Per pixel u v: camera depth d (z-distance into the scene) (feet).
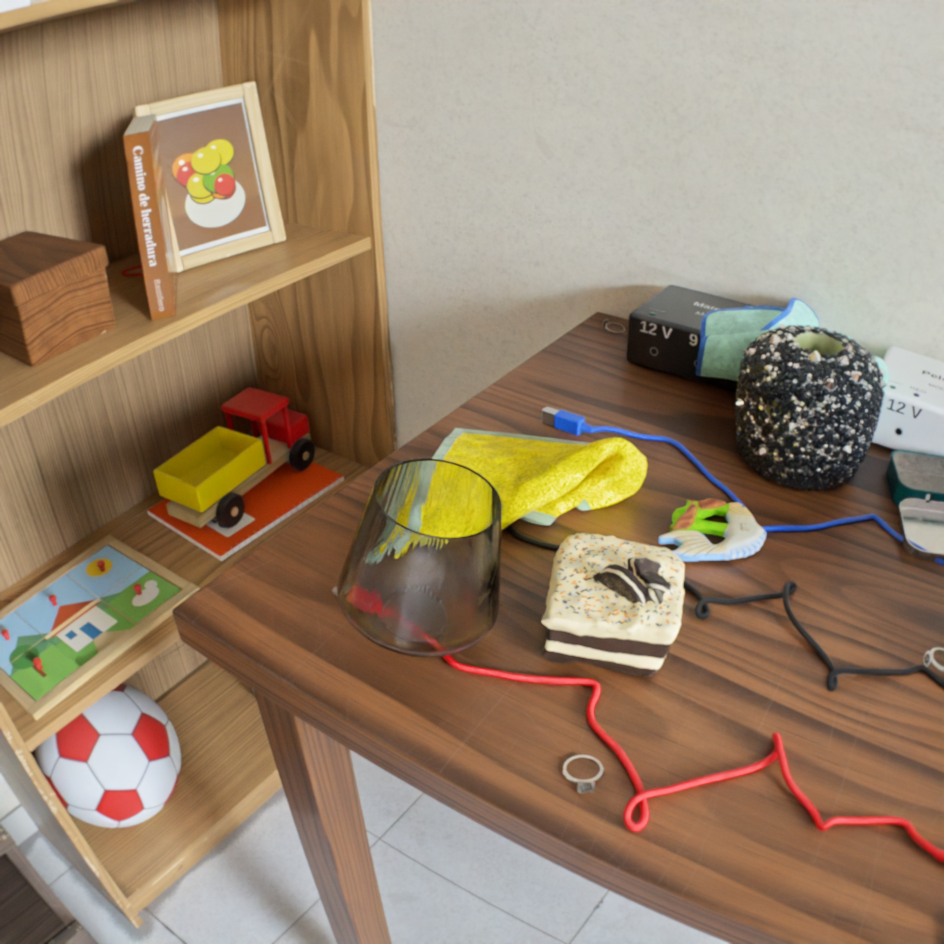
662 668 1.560
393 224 3.370
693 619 1.669
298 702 1.556
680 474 2.108
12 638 3.029
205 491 3.448
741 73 2.263
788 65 2.159
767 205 2.436
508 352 3.342
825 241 2.376
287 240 3.386
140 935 3.327
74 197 3.050
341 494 2.068
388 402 3.808
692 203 2.588
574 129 2.701
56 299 2.461
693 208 2.594
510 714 1.481
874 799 1.252
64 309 2.500
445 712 1.489
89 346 2.582
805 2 2.013
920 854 1.135
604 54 2.493
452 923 3.481
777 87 2.218
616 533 1.914
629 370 2.593
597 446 1.955
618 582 1.532
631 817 1.281
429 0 2.743
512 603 1.729
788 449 1.958
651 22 2.340
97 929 3.319
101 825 3.363
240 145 3.153
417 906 3.563
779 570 1.783
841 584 1.732
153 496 3.910
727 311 2.436
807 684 1.498
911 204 2.141
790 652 1.573
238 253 3.248
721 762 1.362
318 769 1.962
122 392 3.599
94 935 3.286
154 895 3.512
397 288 3.526
